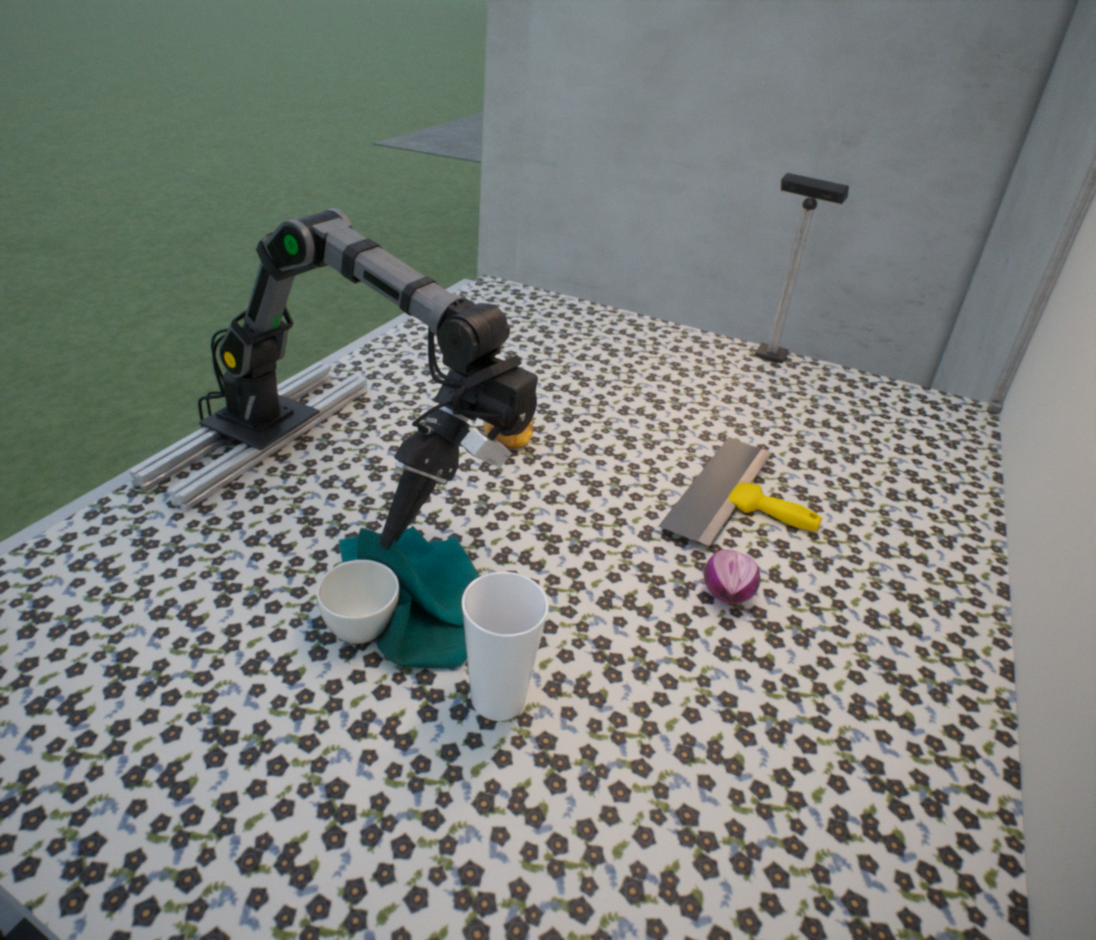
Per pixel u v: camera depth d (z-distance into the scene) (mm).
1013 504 1160
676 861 700
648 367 1564
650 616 963
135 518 1076
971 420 1442
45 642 880
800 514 1118
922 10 2437
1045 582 906
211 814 716
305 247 963
